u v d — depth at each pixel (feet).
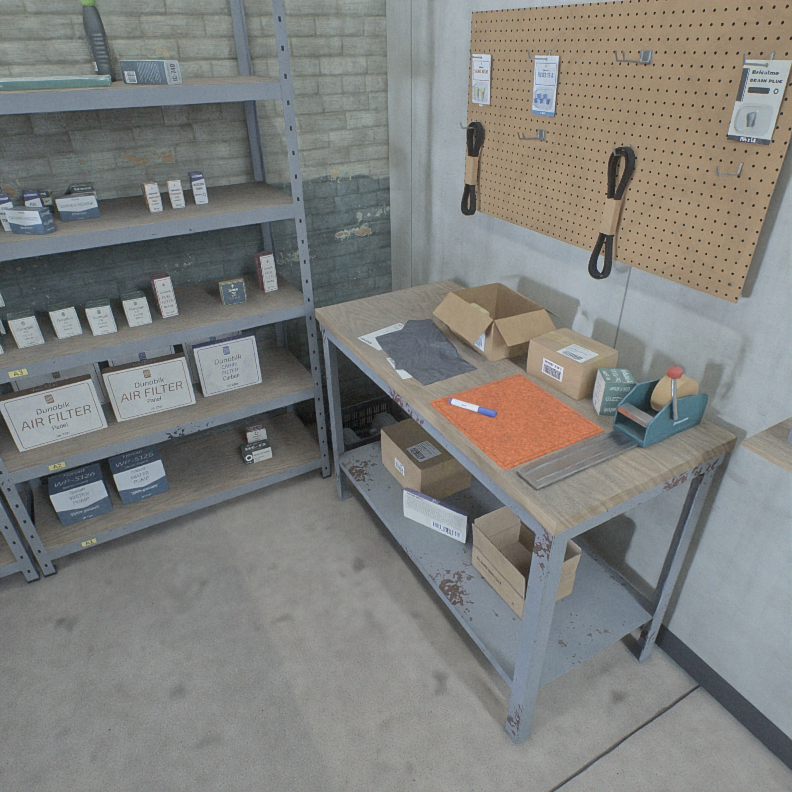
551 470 4.293
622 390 4.821
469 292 6.341
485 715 5.743
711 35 3.991
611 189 4.958
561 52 5.133
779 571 4.850
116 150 6.865
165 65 5.547
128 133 6.836
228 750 5.488
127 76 5.784
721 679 5.711
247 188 7.396
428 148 7.646
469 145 6.454
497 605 5.992
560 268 6.121
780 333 4.307
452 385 5.441
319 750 5.478
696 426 4.822
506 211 6.360
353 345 6.230
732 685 5.626
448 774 5.286
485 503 7.309
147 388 7.288
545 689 5.964
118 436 7.065
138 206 6.648
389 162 8.632
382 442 7.800
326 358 7.307
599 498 4.084
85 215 6.163
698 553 5.548
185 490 8.087
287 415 9.677
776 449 4.032
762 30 3.711
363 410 10.502
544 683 5.262
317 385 8.015
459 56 6.606
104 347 6.373
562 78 5.201
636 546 6.265
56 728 5.684
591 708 5.790
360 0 7.426
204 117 7.158
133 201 6.861
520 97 5.713
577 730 5.608
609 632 5.704
